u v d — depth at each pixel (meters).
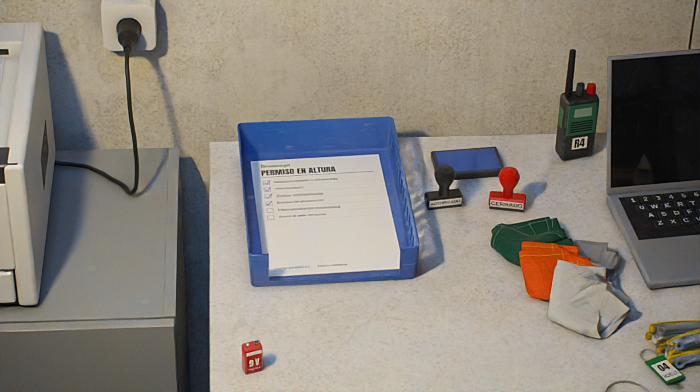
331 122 2.966
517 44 3.006
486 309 2.684
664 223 2.828
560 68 3.039
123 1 2.871
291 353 2.601
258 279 2.707
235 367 2.576
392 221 2.844
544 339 2.632
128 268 2.767
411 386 2.548
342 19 2.958
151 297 2.713
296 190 2.906
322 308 2.681
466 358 2.597
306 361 2.588
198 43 2.969
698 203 2.872
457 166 2.951
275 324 2.651
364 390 2.541
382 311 2.678
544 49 3.015
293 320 2.659
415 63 3.016
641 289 2.726
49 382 2.714
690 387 2.554
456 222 2.853
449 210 2.877
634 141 2.868
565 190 2.924
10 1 2.903
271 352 2.602
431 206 2.871
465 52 3.009
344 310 2.678
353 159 2.976
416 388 2.545
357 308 2.682
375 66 3.015
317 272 2.740
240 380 2.554
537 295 2.689
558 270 2.666
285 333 2.635
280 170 2.949
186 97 3.029
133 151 2.846
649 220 2.836
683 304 2.699
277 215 2.853
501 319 2.666
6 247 2.614
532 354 2.605
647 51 3.029
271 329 2.642
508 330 2.647
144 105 3.033
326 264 2.756
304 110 3.058
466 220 2.857
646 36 3.012
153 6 2.872
